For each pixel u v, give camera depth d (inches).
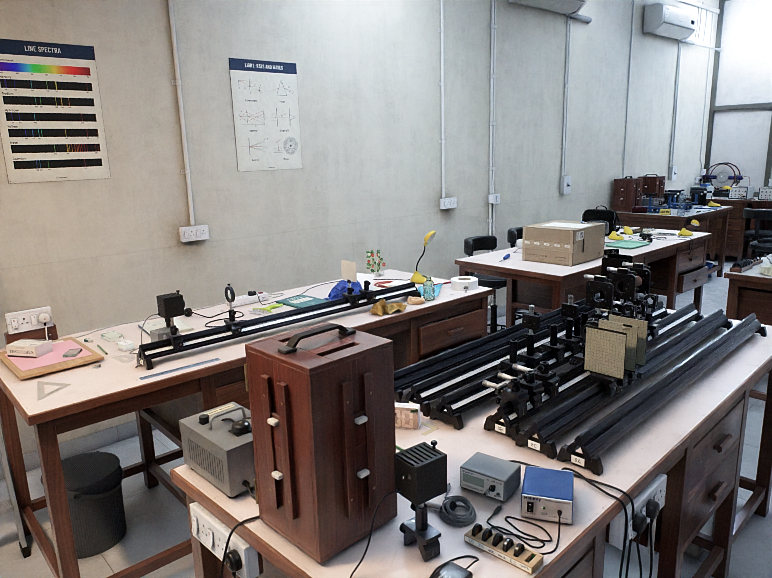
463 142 209.02
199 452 58.97
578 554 52.76
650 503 57.87
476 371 80.67
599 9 253.07
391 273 156.68
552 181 248.94
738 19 325.83
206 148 147.27
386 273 156.86
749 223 328.09
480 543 48.31
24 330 103.87
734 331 91.60
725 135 340.28
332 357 45.37
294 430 46.04
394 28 180.94
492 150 219.43
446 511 52.65
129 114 134.15
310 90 164.57
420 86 191.56
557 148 247.77
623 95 276.89
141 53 133.91
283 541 50.19
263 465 50.56
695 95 328.24
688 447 69.94
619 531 55.08
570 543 48.92
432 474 45.95
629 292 96.01
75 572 83.98
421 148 195.96
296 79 160.99
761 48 320.22
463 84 204.65
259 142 156.47
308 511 46.70
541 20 227.93
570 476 54.23
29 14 118.83
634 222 274.89
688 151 333.03
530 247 166.56
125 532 108.20
